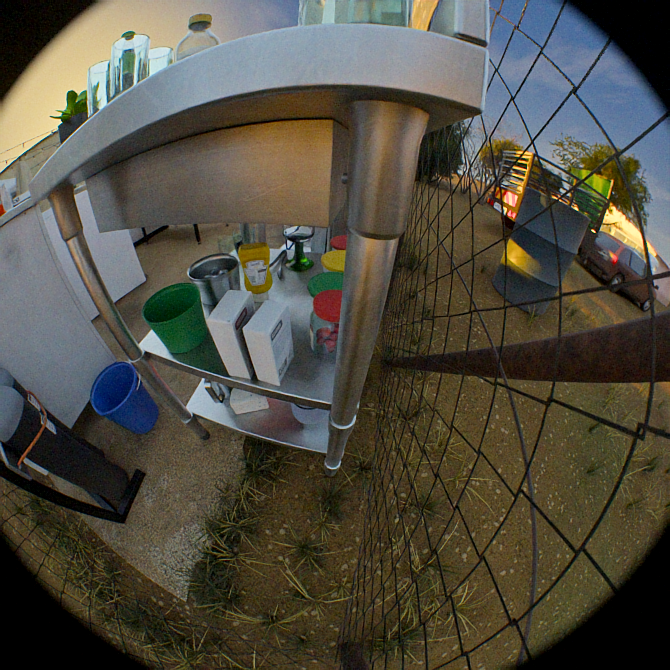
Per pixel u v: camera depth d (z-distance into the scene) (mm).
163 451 622
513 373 174
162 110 77
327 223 223
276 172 195
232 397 604
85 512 242
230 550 416
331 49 57
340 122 177
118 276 1215
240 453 676
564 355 108
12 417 134
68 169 97
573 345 102
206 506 513
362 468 666
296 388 389
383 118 91
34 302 329
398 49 52
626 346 56
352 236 152
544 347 134
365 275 163
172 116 81
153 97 70
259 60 62
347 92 74
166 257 1783
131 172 200
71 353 500
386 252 151
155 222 249
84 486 302
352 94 77
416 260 1693
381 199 123
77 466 294
